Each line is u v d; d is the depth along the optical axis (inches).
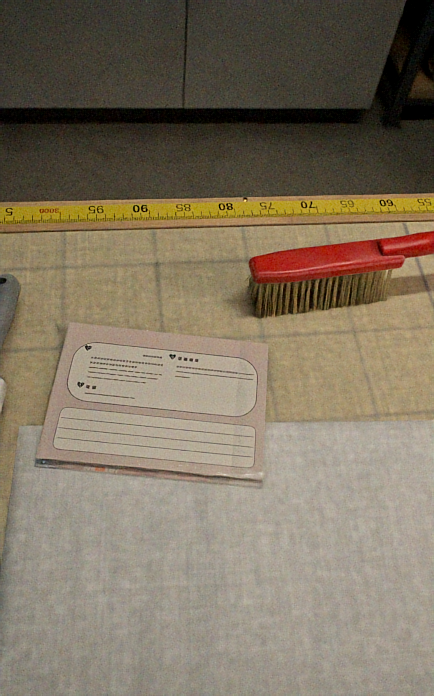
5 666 18.83
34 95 77.53
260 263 25.12
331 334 26.52
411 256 26.32
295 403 24.59
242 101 82.26
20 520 21.13
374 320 27.14
